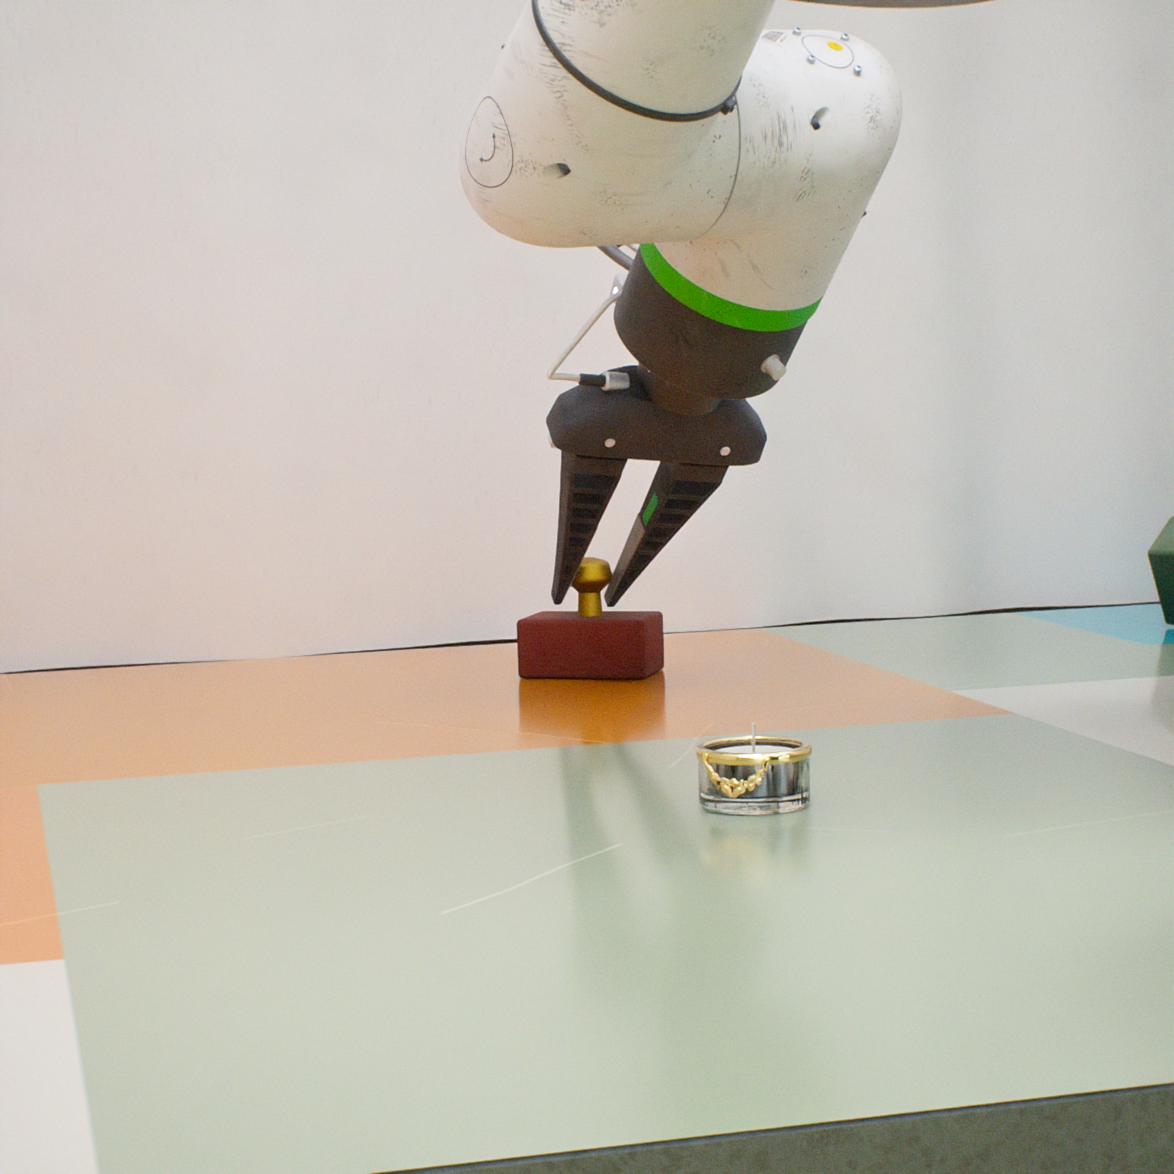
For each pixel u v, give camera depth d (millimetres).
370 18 1599
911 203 1698
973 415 1735
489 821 1024
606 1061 675
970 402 1733
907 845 950
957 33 1704
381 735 1264
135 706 1399
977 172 1722
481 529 1658
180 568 1592
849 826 990
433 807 1060
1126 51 1731
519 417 1656
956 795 1050
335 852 970
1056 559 1761
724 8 1058
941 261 1709
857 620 1787
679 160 1140
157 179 1568
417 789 1105
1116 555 1761
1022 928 811
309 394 1602
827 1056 673
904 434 1712
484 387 1649
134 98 1562
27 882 932
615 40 1073
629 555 1451
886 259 1700
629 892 883
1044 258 1740
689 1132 612
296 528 1604
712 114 1116
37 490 1574
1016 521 1758
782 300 1262
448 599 1653
